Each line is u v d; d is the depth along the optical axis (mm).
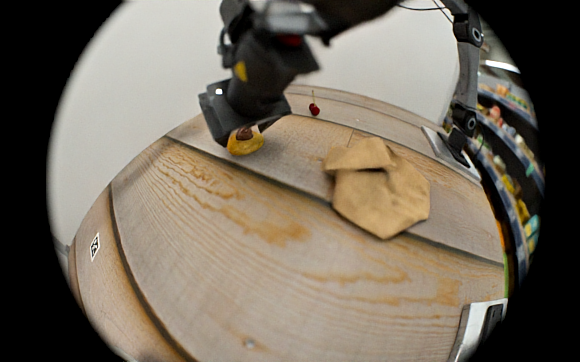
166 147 281
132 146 247
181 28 188
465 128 203
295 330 81
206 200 174
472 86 122
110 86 103
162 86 262
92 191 130
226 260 124
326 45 75
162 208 159
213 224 151
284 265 125
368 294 100
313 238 144
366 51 480
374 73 543
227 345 64
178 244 128
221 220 156
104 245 87
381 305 90
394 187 179
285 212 166
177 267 109
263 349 66
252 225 154
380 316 82
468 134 205
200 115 422
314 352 65
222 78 453
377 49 445
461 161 228
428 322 60
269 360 58
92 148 113
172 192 181
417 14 186
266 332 79
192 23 204
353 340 70
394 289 99
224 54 91
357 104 492
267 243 140
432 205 167
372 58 492
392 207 155
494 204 532
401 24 281
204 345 58
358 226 153
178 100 339
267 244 139
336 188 175
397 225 133
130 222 133
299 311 94
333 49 545
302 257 130
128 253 99
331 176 208
